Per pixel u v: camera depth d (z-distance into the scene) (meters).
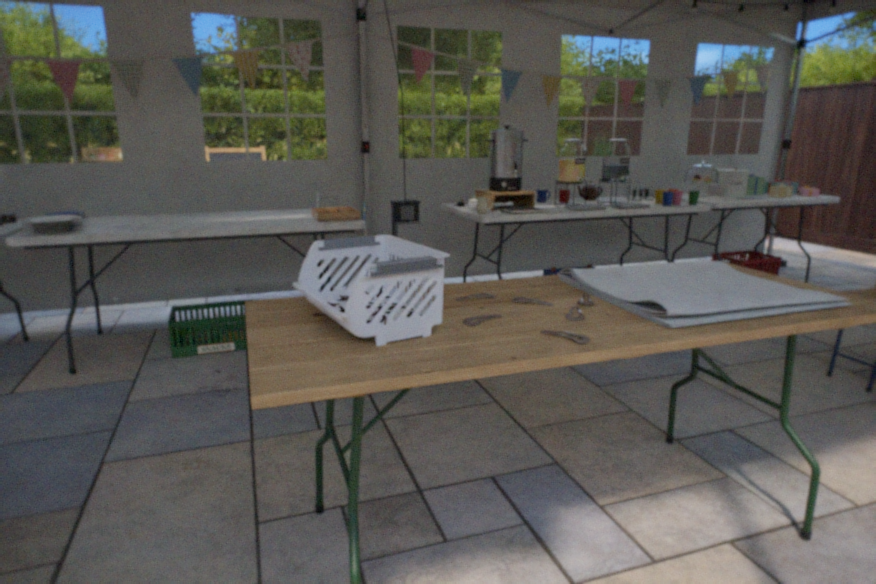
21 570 1.687
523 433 2.457
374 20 3.989
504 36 4.307
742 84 5.083
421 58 4.081
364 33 3.923
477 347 1.339
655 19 4.671
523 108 4.504
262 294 4.638
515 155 3.815
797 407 2.690
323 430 2.482
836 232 6.534
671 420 2.340
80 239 2.897
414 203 3.957
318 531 1.846
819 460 2.250
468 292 1.814
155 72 3.640
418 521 1.894
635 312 1.588
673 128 4.967
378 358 1.273
